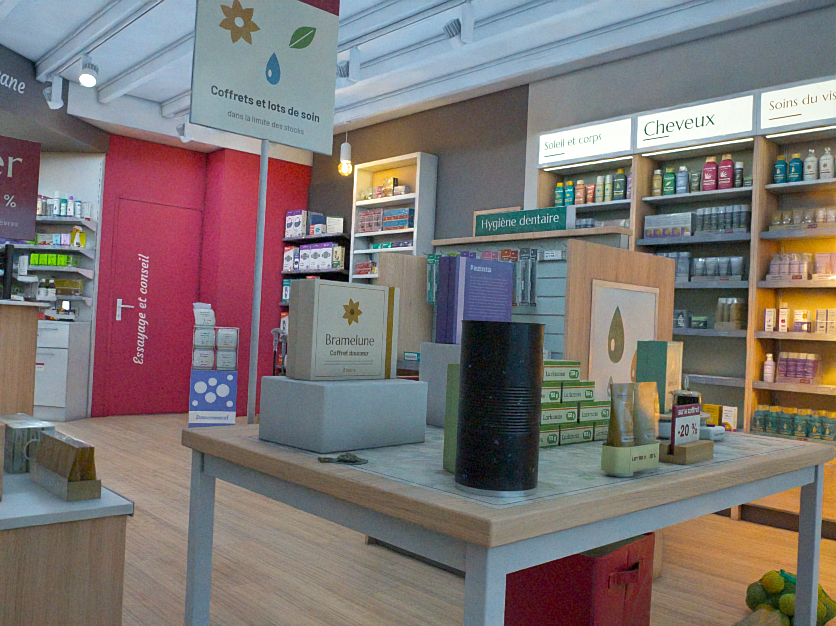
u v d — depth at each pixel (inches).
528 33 189.91
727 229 169.70
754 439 57.17
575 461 43.59
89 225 262.34
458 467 34.61
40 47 215.19
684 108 175.65
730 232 169.13
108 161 270.09
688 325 177.51
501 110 235.87
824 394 160.85
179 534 129.34
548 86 222.46
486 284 57.50
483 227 130.18
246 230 292.47
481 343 33.79
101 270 269.19
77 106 247.52
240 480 44.92
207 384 238.04
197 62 50.00
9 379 204.46
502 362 33.41
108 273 270.93
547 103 222.44
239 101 52.21
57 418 252.74
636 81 200.39
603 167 202.31
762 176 163.66
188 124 255.10
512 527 30.04
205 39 50.36
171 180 286.62
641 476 39.76
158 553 118.31
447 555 31.89
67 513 65.06
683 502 41.33
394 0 172.41
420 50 199.94
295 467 39.27
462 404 34.58
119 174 272.92
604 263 105.89
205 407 237.83
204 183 295.99
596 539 35.54
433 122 258.89
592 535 35.30
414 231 251.04
